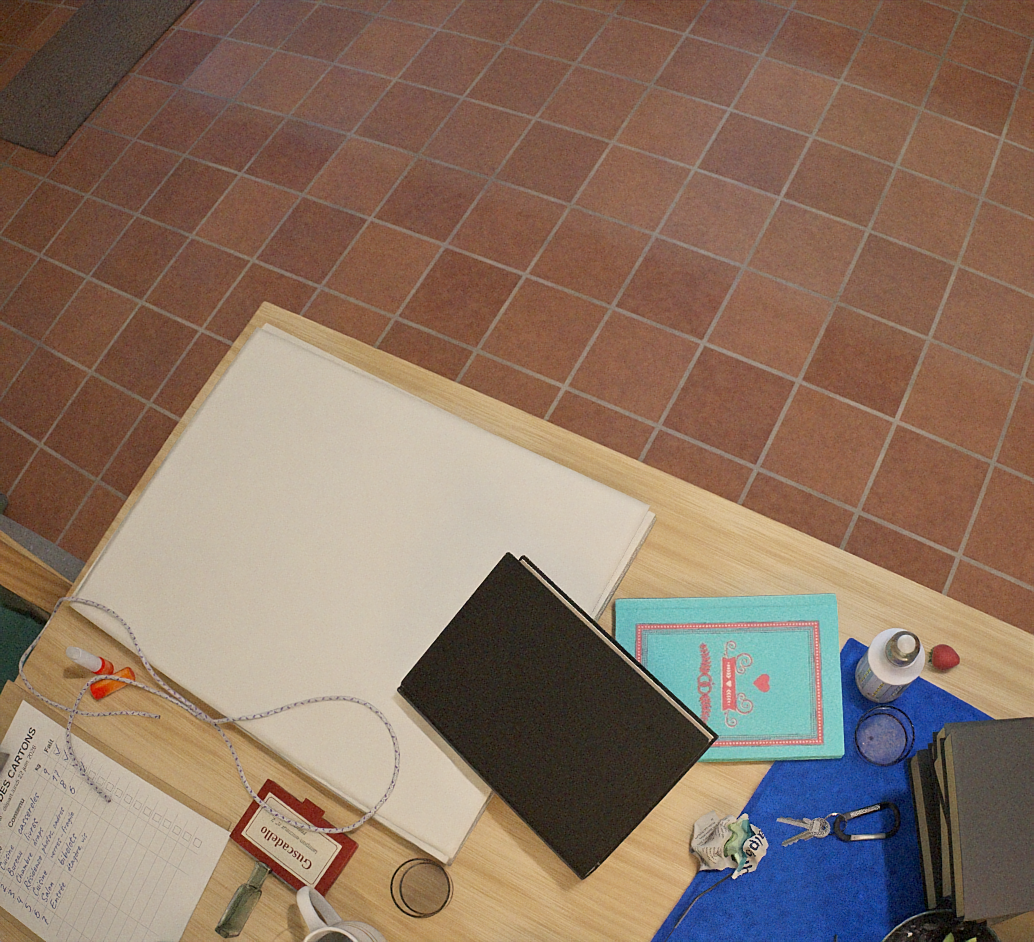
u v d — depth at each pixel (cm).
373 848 89.0
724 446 185.4
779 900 81.9
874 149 210.4
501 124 227.1
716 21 233.5
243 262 220.3
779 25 230.5
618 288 203.2
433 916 85.6
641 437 188.5
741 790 86.9
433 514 99.2
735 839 84.0
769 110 218.7
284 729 91.8
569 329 200.6
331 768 89.7
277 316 116.0
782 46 227.2
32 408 212.4
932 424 181.5
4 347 221.7
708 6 236.3
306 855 88.1
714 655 90.4
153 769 94.7
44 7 284.1
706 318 197.5
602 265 206.1
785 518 177.9
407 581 96.5
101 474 202.0
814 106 217.7
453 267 211.1
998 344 186.5
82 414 209.3
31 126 255.1
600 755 81.0
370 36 247.8
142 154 242.0
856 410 184.8
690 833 85.9
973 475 176.1
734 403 188.9
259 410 107.2
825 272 198.4
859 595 92.9
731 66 226.1
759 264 201.3
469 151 224.8
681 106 222.4
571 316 201.9
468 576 95.9
